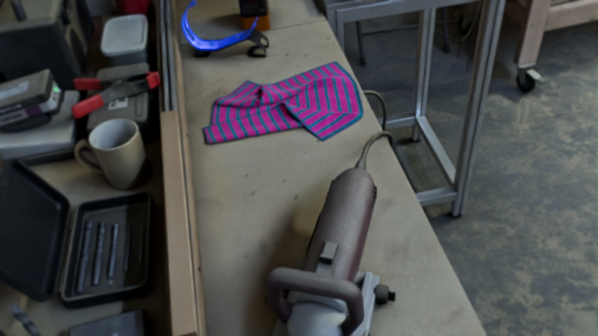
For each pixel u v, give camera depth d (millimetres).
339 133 1005
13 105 943
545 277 1773
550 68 2596
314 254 695
